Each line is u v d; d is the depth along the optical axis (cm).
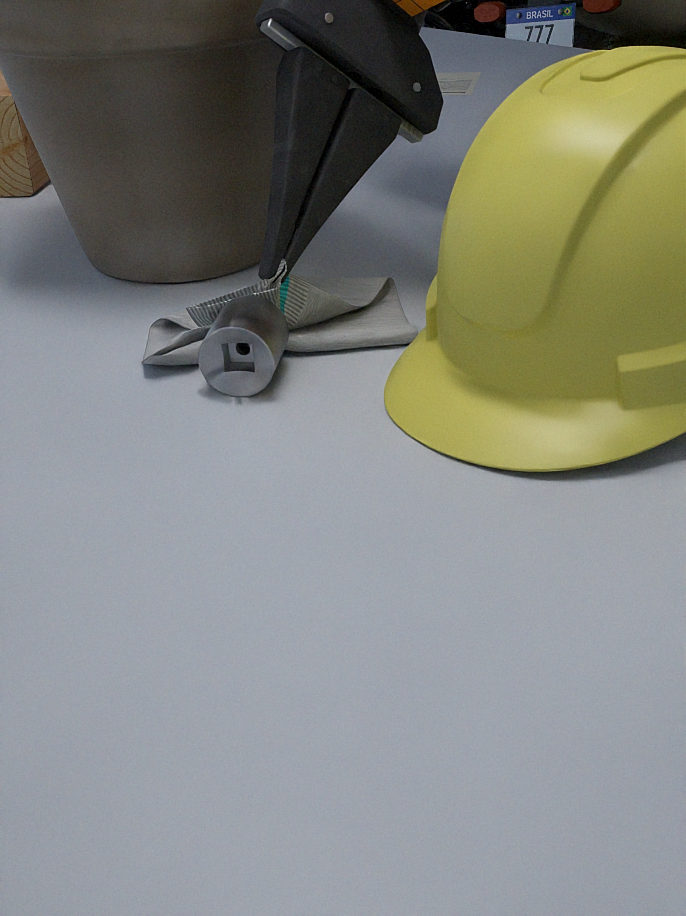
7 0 69.7
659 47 60.0
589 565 50.0
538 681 43.8
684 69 56.8
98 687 44.9
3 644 47.5
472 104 123.3
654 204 54.2
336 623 47.5
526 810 38.3
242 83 73.4
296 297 70.1
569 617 47.0
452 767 40.2
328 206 68.9
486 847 37.1
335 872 36.5
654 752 40.3
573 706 42.5
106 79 71.2
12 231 94.5
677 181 54.3
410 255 84.4
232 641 46.9
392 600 48.6
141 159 74.8
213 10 69.0
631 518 53.0
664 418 56.5
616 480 55.9
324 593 49.3
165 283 82.3
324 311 71.7
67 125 74.6
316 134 67.9
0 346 74.2
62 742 42.3
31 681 45.4
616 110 55.1
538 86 59.0
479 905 35.2
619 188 54.4
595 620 46.7
